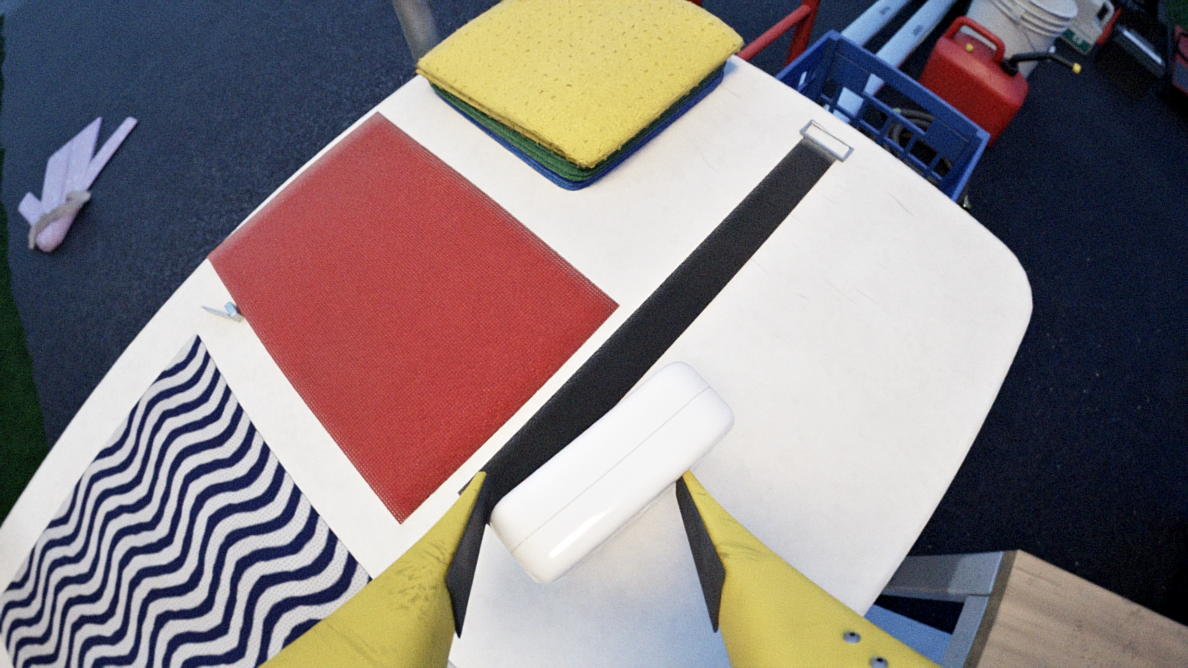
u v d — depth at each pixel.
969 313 0.265
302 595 0.223
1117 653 0.194
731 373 0.259
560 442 0.248
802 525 0.230
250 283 0.283
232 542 0.232
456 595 0.119
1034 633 0.209
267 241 0.294
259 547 0.232
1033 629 0.210
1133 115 1.318
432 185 0.306
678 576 0.225
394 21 1.492
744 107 0.322
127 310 1.148
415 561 0.119
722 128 0.315
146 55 1.633
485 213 0.296
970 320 0.263
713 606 0.122
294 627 0.217
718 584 0.119
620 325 0.268
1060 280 1.073
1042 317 1.039
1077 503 0.873
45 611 0.209
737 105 0.323
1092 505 0.867
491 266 0.283
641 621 0.218
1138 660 0.189
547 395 0.258
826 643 0.086
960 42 1.101
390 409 0.256
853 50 0.655
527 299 0.275
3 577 0.216
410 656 0.088
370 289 0.281
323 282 0.282
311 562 0.229
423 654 0.093
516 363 0.263
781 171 0.300
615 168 0.306
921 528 0.227
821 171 0.300
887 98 1.294
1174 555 0.787
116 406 0.263
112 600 0.216
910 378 0.253
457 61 0.306
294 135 1.325
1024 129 1.262
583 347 0.266
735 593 0.111
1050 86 1.346
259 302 0.278
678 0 0.313
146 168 1.348
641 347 0.264
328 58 1.447
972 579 0.258
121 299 1.163
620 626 0.218
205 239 1.212
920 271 0.275
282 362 0.264
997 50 1.043
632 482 0.160
